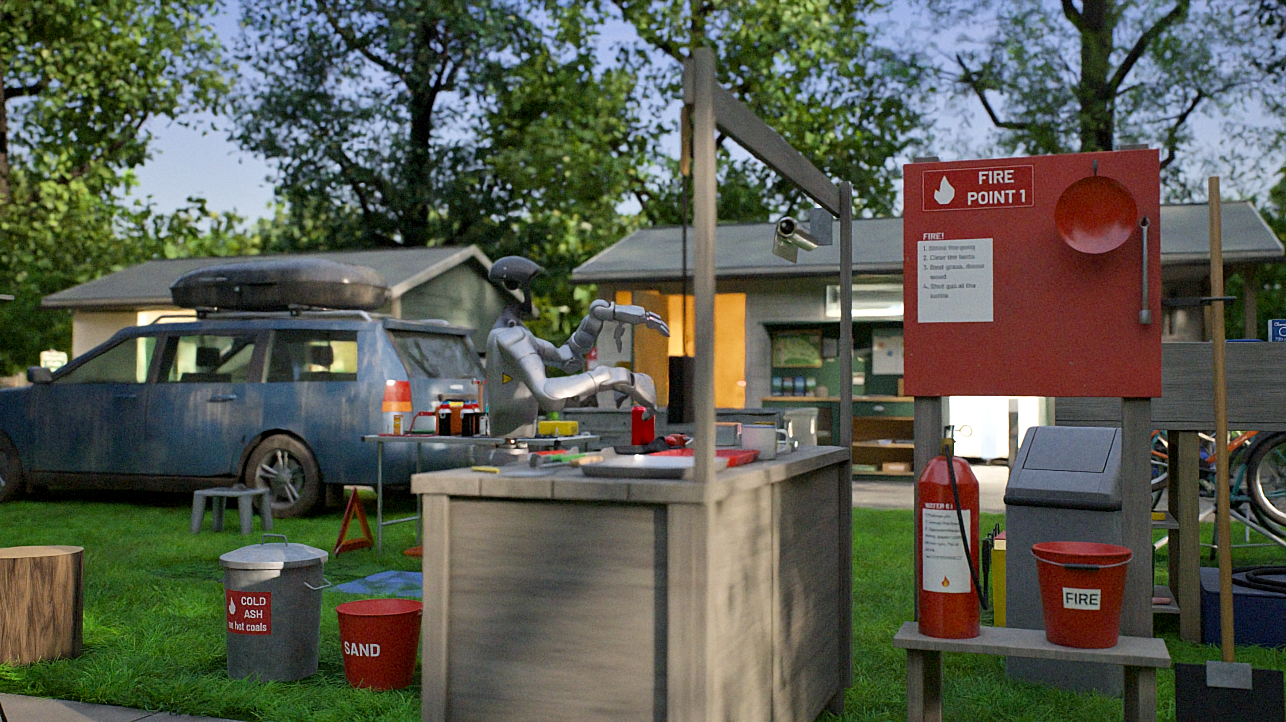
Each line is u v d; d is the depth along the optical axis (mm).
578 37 23216
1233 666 2873
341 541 6728
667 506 2137
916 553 3286
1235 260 11378
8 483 9358
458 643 2273
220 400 8679
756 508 2541
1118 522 3657
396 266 15794
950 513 3060
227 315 9007
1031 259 3186
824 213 3458
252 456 8579
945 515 3063
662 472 2186
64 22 18651
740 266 13157
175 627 4676
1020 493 3807
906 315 3294
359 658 3772
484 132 21682
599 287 14033
